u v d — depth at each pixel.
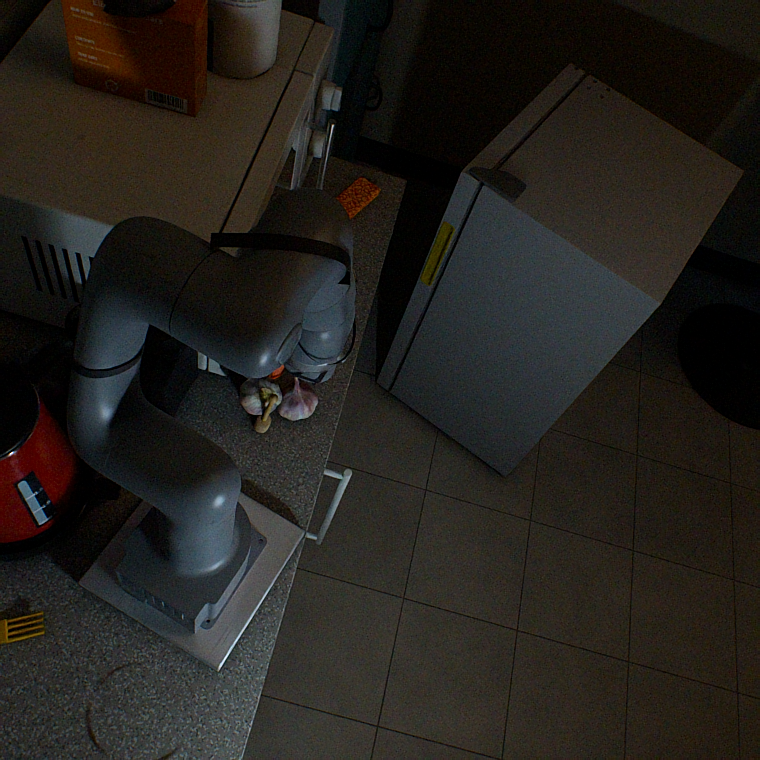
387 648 1.829
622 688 1.899
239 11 0.908
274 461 1.029
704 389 2.419
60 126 0.892
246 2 0.899
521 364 1.745
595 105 1.650
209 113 0.952
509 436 1.965
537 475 2.150
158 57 0.876
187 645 0.880
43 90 0.914
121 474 0.698
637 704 1.887
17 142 0.867
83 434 0.690
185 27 0.837
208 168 0.907
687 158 1.625
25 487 0.803
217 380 1.072
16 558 0.893
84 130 0.897
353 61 1.543
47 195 0.840
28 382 0.782
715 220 2.513
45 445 0.801
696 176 1.601
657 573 2.076
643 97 2.199
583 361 1.619
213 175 0.903
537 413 1.832
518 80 2.240
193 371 1.032
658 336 2.503
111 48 0.877
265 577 0.936
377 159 2.601
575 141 1.577
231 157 0.923
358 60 1.647
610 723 1.850
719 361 2.480
